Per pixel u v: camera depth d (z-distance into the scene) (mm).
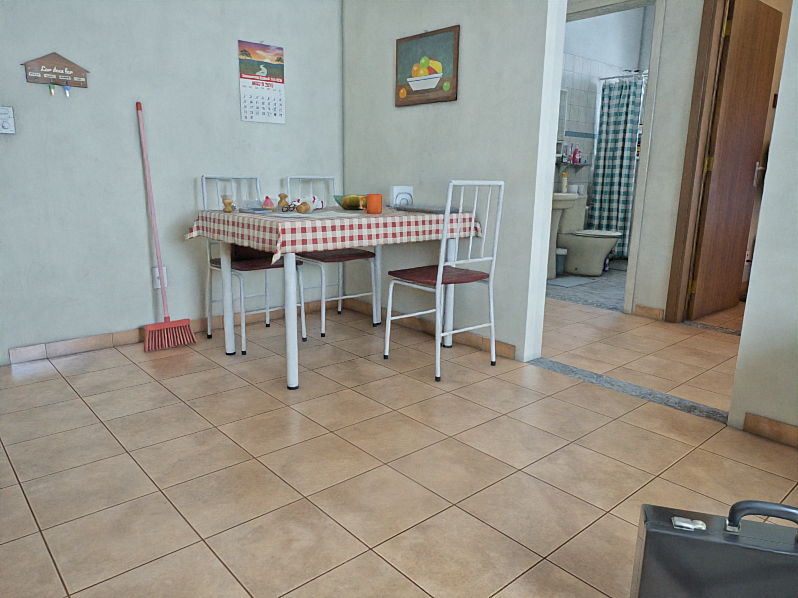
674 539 1074
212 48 3256
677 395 2611
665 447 2108
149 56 3046
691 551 1070
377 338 3424
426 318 3556
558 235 5755
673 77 3693
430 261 3460
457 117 3146
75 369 2813
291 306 2514
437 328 2698
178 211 3292
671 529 1084
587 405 2480
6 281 2801
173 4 3079
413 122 3407
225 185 3450
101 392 2532
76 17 2799
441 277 2659
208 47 3240
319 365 2932
